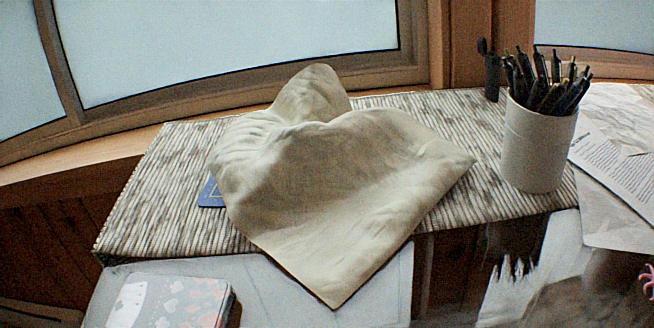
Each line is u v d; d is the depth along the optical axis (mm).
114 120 689
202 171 447
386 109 404
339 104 455
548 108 288
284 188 349
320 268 301
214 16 629
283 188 349
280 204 353
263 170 347
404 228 322
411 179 358
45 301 974
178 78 698
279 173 345
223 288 281
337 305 277
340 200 365
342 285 286
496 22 511
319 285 289
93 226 745
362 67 699
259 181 344
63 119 679
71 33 599
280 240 336
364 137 380
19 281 913
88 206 708
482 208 340
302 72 460
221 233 355
